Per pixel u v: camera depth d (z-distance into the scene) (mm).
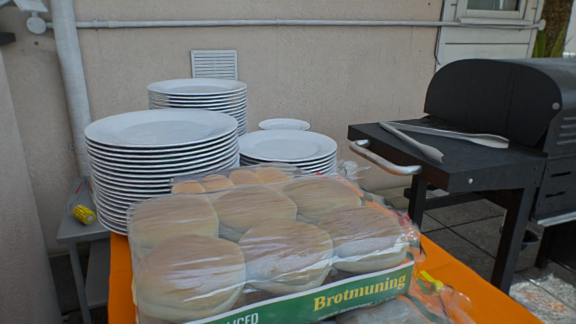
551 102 972
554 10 2879
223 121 900
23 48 1654
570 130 1032
